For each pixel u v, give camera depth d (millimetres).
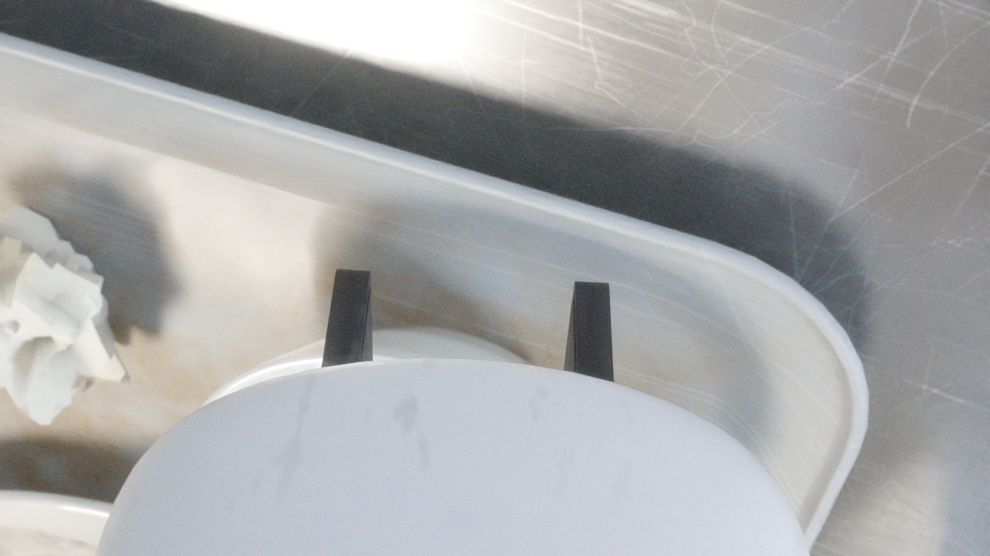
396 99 334
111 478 454
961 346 336
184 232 376
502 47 317
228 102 324
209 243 376
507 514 124
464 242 352
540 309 360
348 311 163
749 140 316
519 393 136
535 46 315
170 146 357
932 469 363
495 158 337
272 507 126
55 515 440
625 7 303
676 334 353
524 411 134
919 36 290
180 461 137
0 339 369
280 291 380
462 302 365
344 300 164
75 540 451
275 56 335
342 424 132
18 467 464
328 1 322
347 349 159
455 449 129
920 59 293
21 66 338
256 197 361
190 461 136
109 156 366
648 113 318
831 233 326
